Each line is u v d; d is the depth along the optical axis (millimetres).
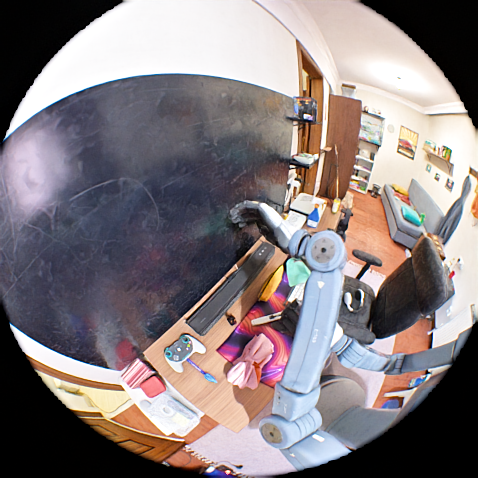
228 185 502
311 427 89
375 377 497
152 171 276
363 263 1539
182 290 503
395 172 2328
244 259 879
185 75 212
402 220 1507
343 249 232
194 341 491
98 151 164
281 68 583
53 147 85
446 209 852
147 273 353
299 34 490
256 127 490
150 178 279
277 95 498
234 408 283
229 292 652
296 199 1240
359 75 1302
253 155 547
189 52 239
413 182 1914
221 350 492
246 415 255
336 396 406
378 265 785
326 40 665
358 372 617
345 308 770
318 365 173
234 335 546
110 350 262
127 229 272
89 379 187
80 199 165
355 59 839
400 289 503
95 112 124
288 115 641
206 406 284
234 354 478
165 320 471
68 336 137
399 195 2034
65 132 94
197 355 470
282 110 578
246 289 729
